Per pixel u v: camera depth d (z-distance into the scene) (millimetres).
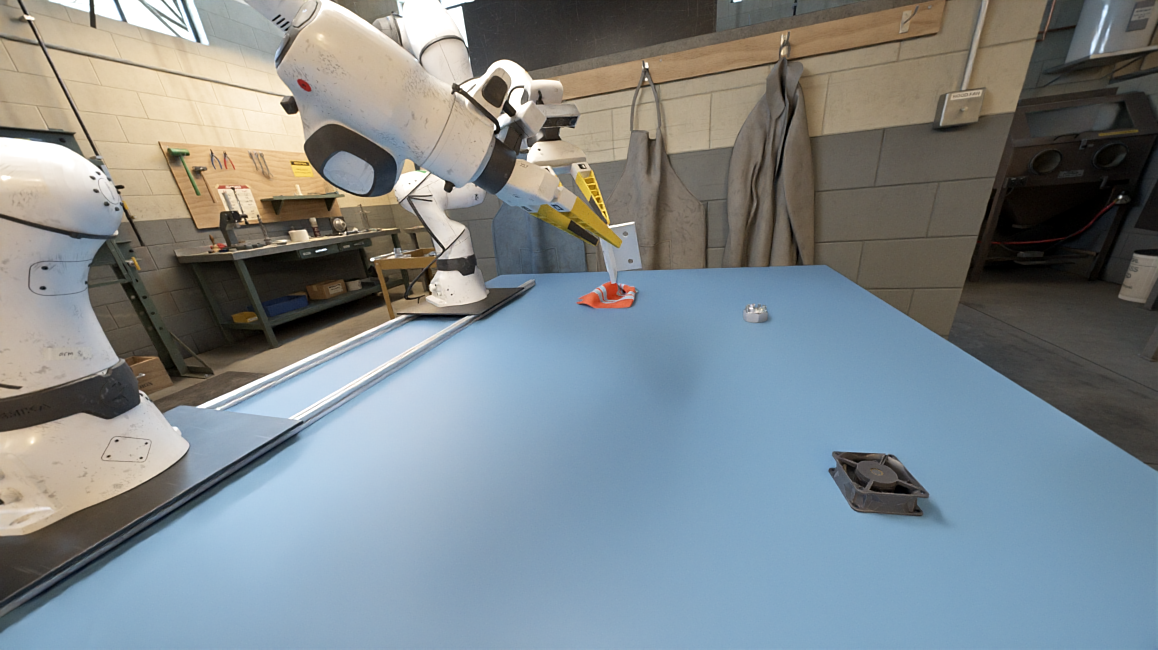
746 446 458
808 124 1415
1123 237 3041
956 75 1253
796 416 506
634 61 1486
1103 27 2849
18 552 369
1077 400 1707
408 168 5382
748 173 1467
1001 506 348
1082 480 367
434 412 602
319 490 453
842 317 830
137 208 3124
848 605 281
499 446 502
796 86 1314
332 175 401
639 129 1586
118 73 3003
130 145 3077
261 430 547
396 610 308
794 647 259
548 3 1656
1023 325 2499
